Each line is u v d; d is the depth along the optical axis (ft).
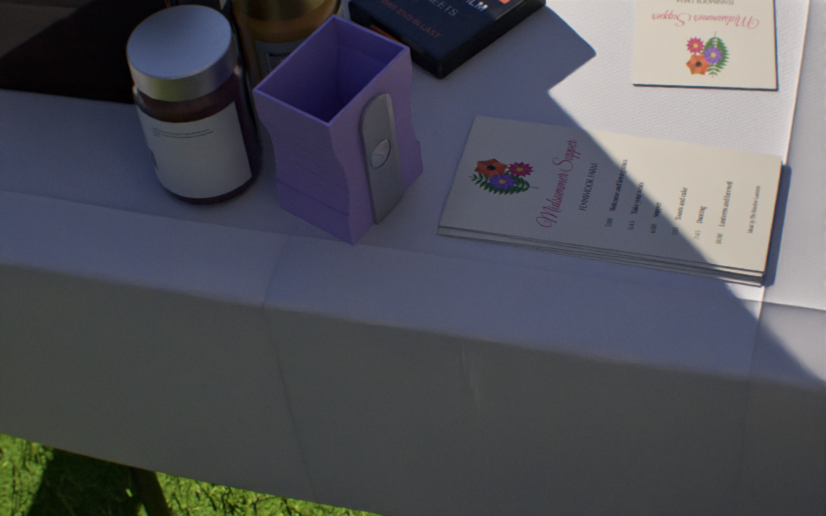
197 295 3.563
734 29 3.902
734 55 3.846
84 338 3.815
